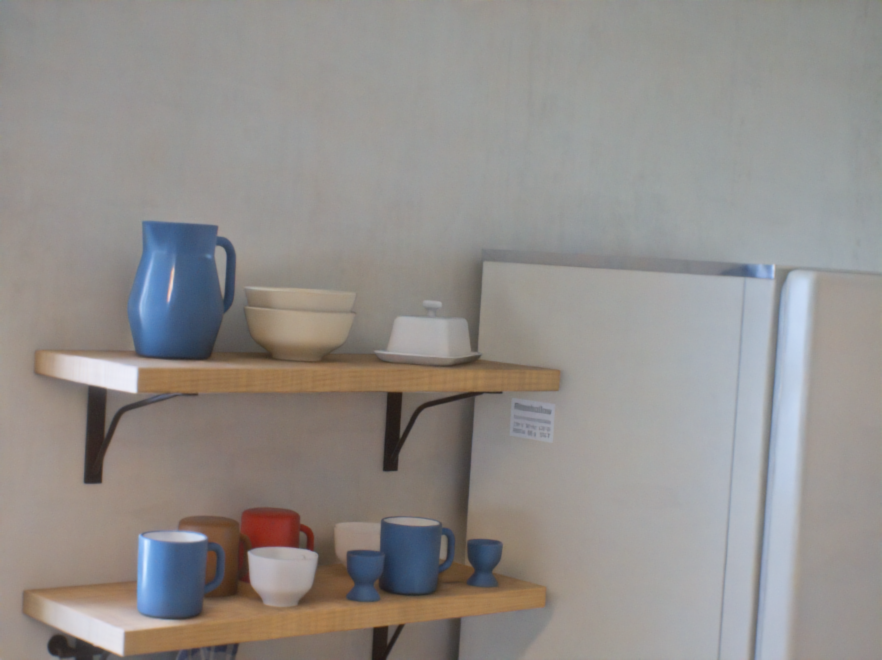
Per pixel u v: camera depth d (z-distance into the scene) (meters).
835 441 2.149
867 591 2.216
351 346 2.458
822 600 2.156
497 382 2.304
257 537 2.280
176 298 2.089
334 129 2.410
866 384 2.182
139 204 2.220
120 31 2.184
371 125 2.452
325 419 2.437
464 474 2.614
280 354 2.235
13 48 2.092
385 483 2.516
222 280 2.310
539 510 2.461
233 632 2.059
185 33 2.245
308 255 2.398
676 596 2.262
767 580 2.150
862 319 2.166
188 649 2.216
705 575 2.225
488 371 2.292
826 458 2.140
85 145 2.164
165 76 2.231
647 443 2.306
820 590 2.152
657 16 2.812
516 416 2.500
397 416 2.514
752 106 2.981
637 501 2.318
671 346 2.276
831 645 2.175
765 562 2.166
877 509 2.217
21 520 2.145
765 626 2.150
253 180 2.330
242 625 2.067
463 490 2.615
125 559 2.245
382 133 2.465
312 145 2.388
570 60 2.693
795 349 2.122
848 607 2.192
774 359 2.161
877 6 3.188
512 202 2.636
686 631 2.248
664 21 2.824
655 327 2.299
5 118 2.092
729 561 2.195
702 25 2.883
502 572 2.518
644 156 2.816
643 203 2.823
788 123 3.047
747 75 2.966
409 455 2.541
